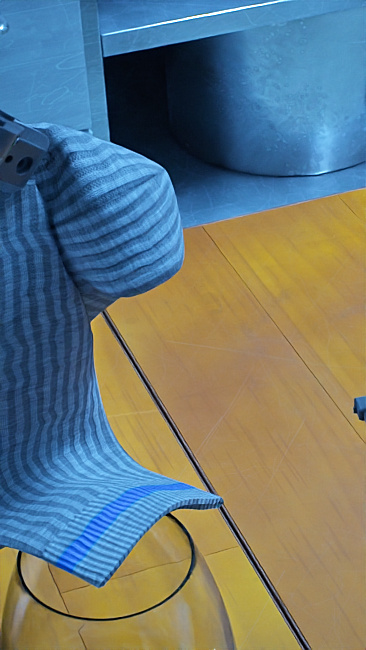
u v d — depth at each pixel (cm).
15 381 49.0
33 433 51.6
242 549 64.7
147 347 76.0
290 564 63.8
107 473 54.3
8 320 47.4
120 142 203.1
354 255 81.9
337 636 60.6
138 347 76.1
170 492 52.0
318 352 75.2
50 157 45.6
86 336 49.9
